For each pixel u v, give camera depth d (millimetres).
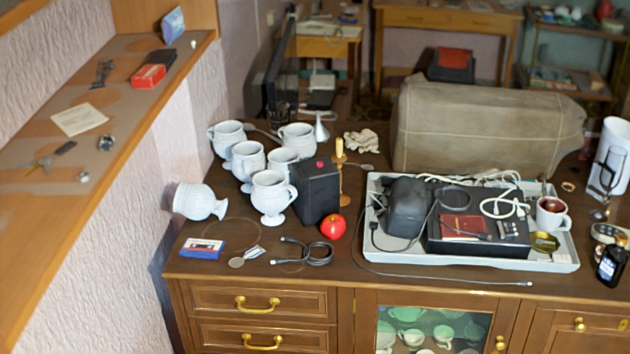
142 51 1203
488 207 1488
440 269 1467
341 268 1466
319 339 1612
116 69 1139
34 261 726
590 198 1694
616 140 1603
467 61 3391
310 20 3041
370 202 1628
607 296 1413
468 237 1426
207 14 1256
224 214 1615
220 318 1583
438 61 3390
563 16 3377
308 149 1684
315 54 3078
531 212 1612
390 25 3587
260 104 2938
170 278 1487
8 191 840
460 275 1453
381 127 1945
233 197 1669
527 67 3887
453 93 1579
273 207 1514
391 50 4116
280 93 2123
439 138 1620
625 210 1661
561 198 1687
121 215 1480
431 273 1457
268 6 2864
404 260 1470
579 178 1766
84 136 944
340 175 1592
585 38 3872
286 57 2229
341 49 3047
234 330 1615
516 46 3991
